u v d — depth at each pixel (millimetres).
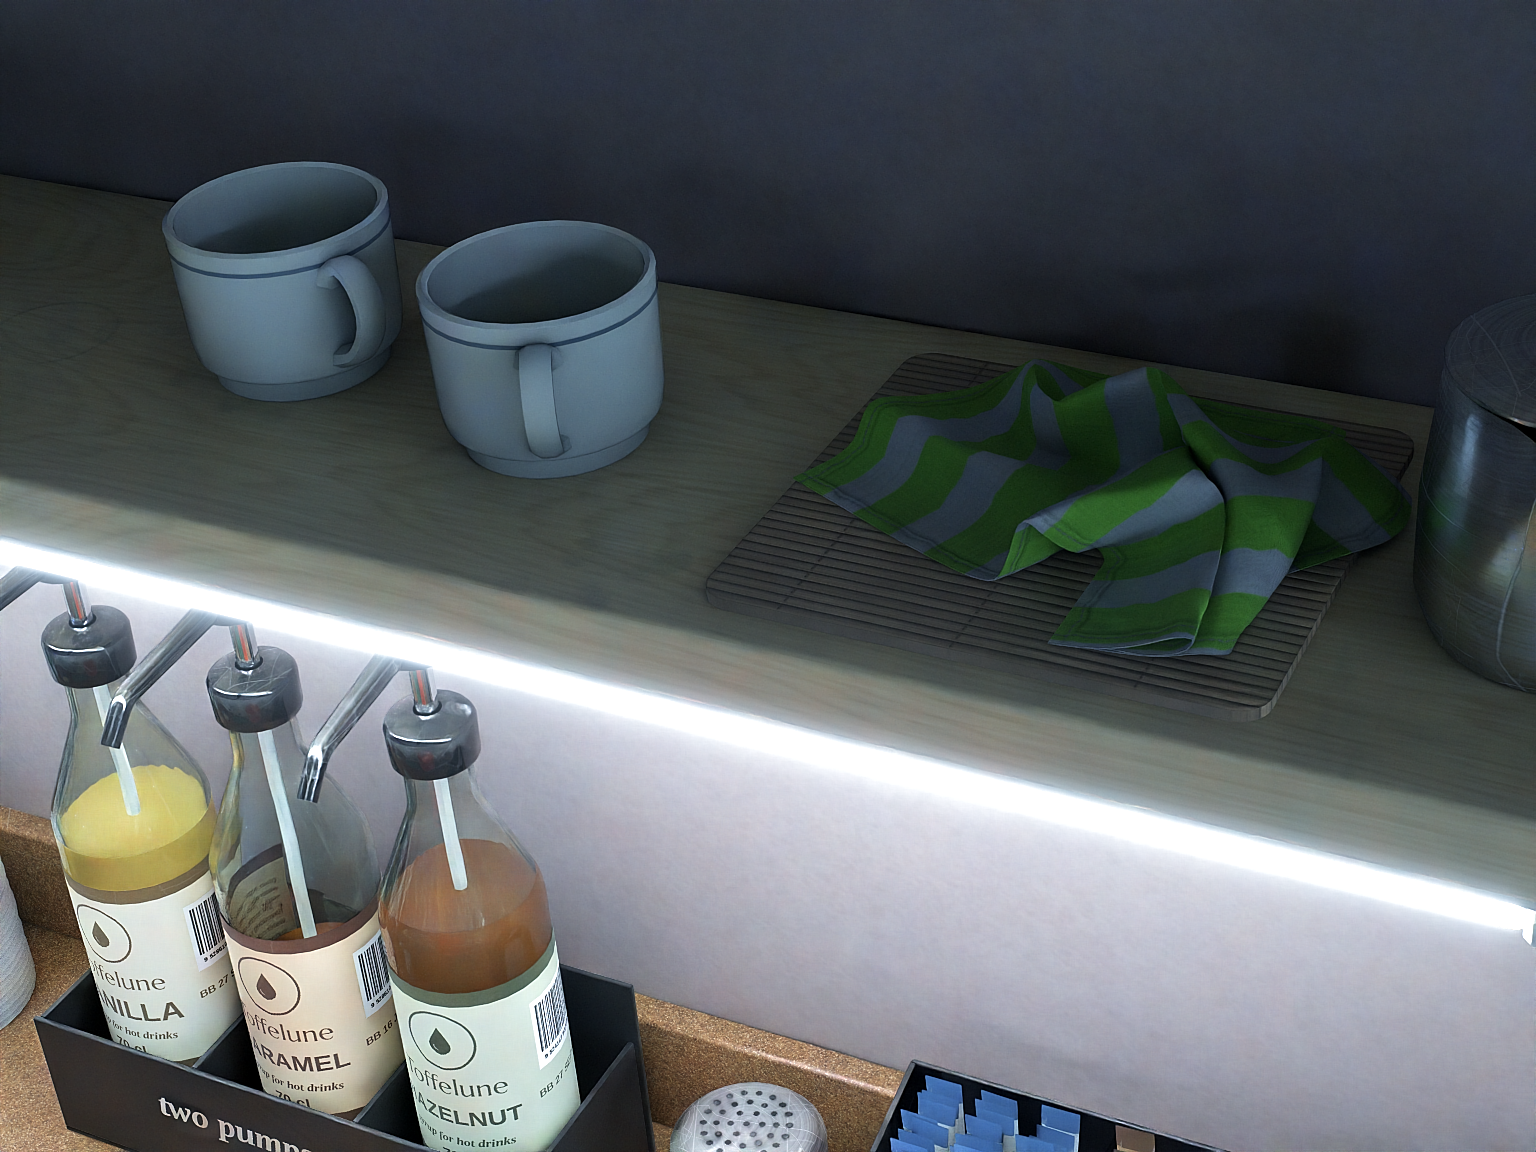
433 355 874
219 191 964
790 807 1132
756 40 933
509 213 1028
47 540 922
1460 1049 1030
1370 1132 1075
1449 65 819
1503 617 728
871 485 855
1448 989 1016
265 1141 1215
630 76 967
